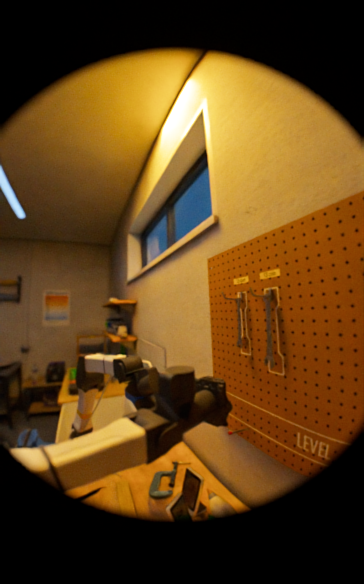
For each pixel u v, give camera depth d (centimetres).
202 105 83.6
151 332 141.0
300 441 38.5
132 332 195.2
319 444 34.5
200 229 80.3
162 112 121.5
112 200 227.5
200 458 78.3
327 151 37.2
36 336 311.7
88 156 156.8
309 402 38.0
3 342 289.9
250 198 58.5
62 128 126.1
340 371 33.2
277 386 45.6
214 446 70.2
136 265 226.5
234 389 59.3
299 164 43.6
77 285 348.4
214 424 42.5
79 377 71.7
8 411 225.0
